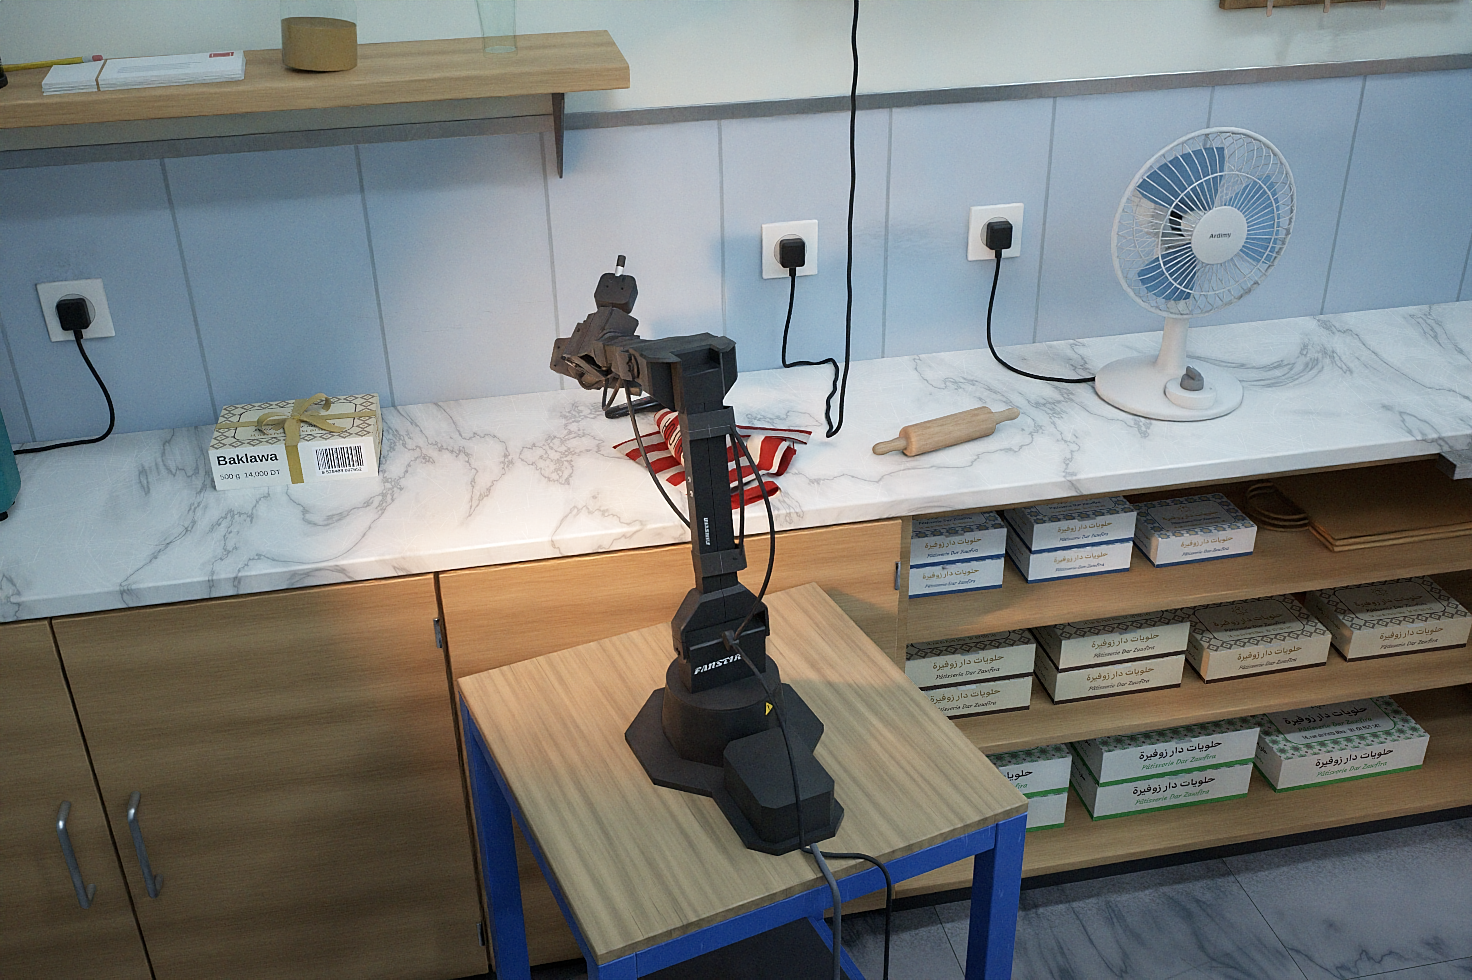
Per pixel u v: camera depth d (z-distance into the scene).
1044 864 2.272
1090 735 2.199
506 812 1.786
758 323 2.201
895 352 2.270
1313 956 2.225
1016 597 2.117
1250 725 2.341
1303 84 2.196
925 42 2.050
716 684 1.552
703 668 1.535
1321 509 2.269
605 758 1.580
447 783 1.940
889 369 2.227
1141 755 2.307
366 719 1.867
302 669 1.813
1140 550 2.221
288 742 1.859
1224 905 2.322
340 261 2.030
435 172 1.998
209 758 1.847
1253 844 2.414
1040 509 2.137
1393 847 2.431
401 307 2.078
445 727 1.897
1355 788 2.416
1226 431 2.021
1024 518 2.133
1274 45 2.157
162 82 1.703
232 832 1.907
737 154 2.071
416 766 1.917
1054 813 2.328
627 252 2.107
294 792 1.897
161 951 1.976
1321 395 2.118
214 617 1.755
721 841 1.462
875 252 2.185
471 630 1.836
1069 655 2.206
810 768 1.476
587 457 1.986
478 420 2.094
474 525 1.827
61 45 1.831
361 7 1.880
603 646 1.767
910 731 1.612
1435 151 2.295
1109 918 2.302
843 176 2.118
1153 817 2.362
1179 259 1.951
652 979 1.884
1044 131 2.148
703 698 1.536
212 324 2.035
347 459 1.928
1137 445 1.988
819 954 1.917
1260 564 2.185
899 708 1.649
